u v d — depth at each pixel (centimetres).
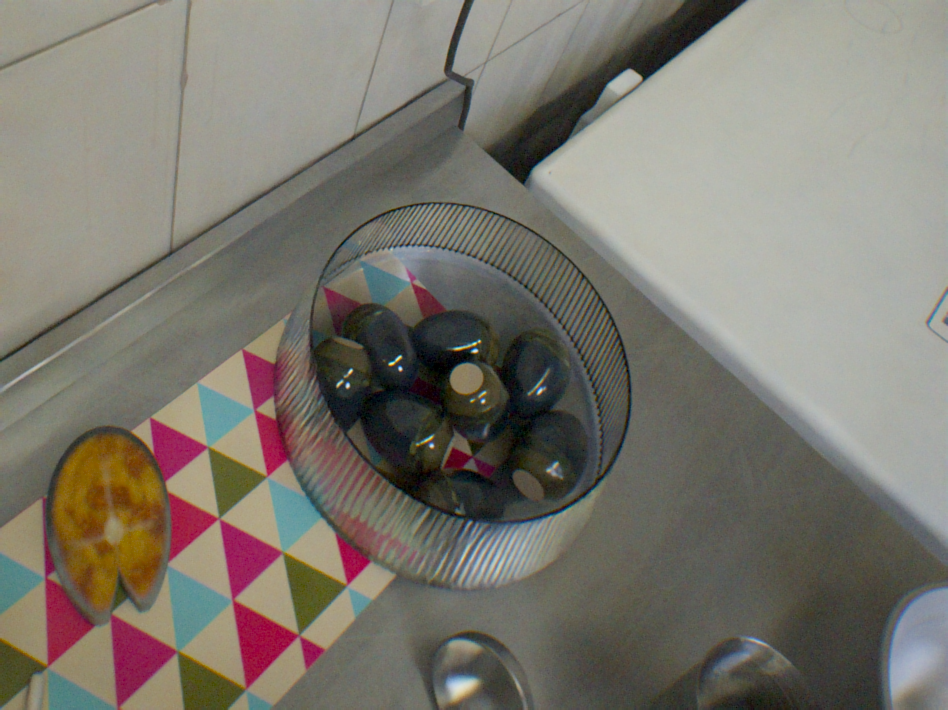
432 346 65.2
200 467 61.3
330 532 59.6
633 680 56.2
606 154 89.5
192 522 58.7
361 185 80.5
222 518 59.2
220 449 62.4
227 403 64.8
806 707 48.8
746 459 67.9
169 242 67.0
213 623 54.8
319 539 59.2
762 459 68.1
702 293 79.0
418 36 75.4
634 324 75.1
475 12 81.0
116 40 47.5
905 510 68.7
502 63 95.7
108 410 63.3
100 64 47.8
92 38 46.0
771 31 108.7
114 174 55.7
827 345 77.1
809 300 80.3
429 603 57.6
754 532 64.0
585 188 85.9
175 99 55.2
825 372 75.1
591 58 121.3
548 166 87.3
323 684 53.6
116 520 56.3
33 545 56.4
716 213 86.1
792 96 100.5
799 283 81.5
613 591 59.8
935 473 70.0
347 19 64.4
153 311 66.1
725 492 65.8
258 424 64.1
